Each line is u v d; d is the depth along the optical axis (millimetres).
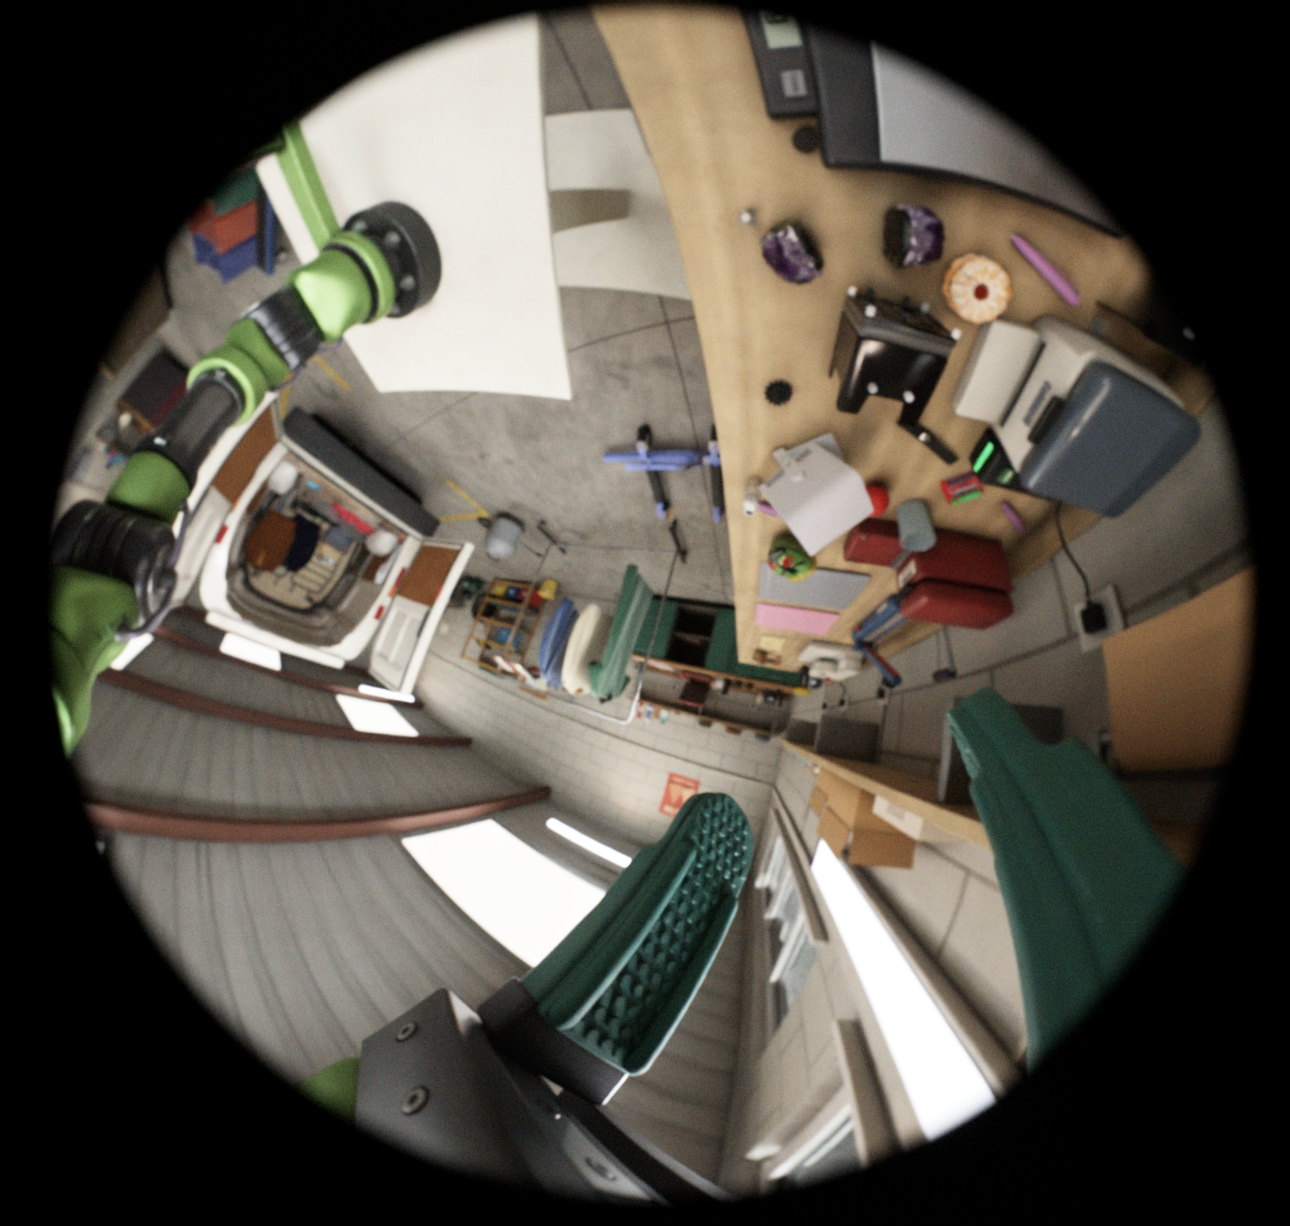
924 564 402
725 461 473
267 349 86
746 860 65
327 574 2829
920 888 364
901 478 366
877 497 381
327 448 1358
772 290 207
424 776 2762
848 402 230
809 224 129
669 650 3445
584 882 1983
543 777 3768
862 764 756
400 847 1448
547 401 1343
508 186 114
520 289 239
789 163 80
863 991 277
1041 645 274
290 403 1329
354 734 2547
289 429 1041
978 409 196
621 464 1705
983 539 370
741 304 233
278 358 102
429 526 2382
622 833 3145
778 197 114
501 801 2761
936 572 389
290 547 2098
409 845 1531
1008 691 339
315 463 1349
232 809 601
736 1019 737
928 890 337
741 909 1962
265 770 1120
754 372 310
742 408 367
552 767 3794
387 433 1752
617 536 2589
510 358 343
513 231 166
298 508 2288
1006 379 146
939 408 241
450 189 102
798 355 268
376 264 128
